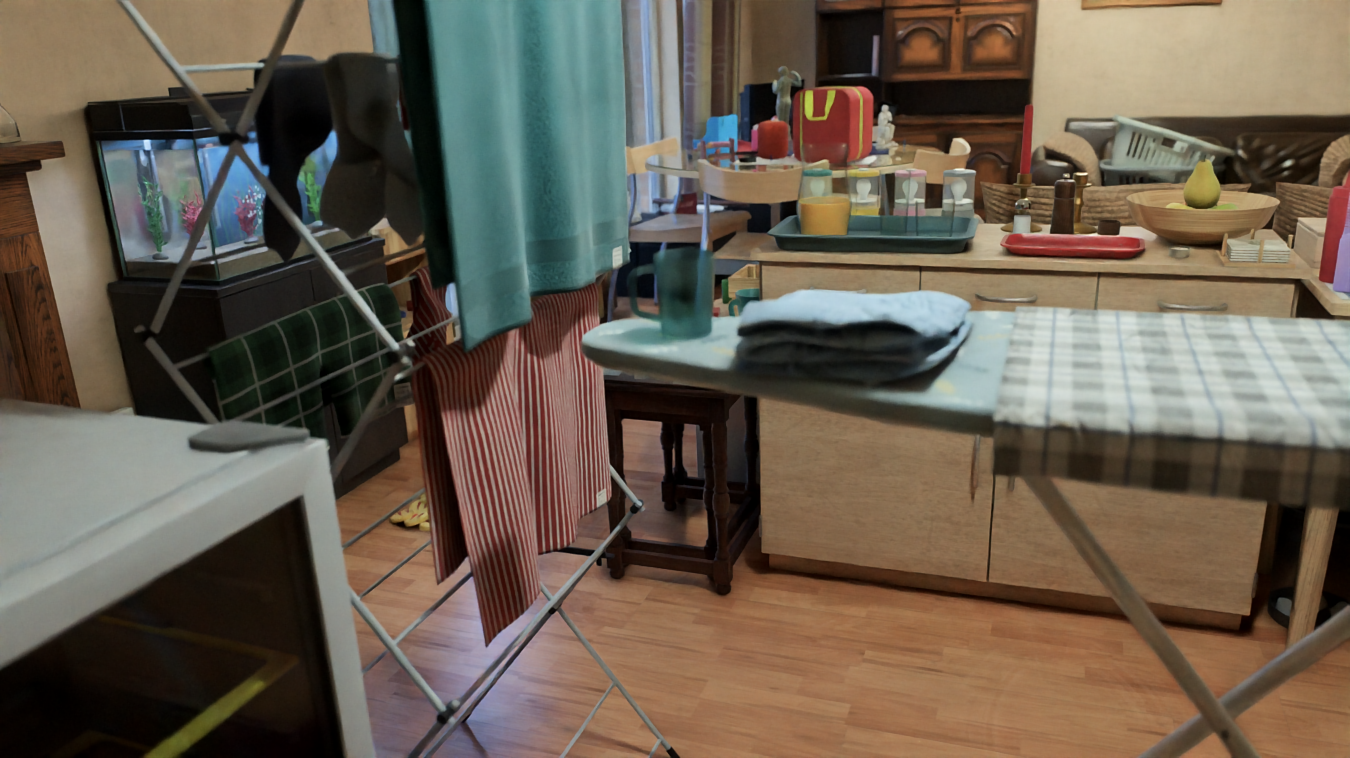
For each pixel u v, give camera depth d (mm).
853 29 6560
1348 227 1807
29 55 2327
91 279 2523
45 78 2368
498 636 2246
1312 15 5738
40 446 1000
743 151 4427
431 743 1905
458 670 2128
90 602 765
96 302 2541
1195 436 785
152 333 1149
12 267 2201
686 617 2291
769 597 2360
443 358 1146
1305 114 5804
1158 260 1956
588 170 1342
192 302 2474
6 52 2276
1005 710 1932
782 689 2023
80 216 2481
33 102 2345
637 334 1106
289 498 951
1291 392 850
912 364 900
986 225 2381
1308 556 1940
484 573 1250
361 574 2540
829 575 2441
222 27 2852
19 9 2297
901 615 2264
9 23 2277
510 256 1130
